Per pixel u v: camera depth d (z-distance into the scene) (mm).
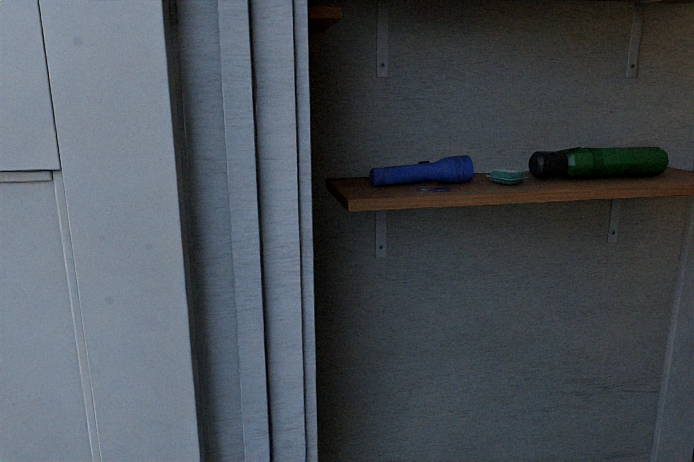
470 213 1020
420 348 1067
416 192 808
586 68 998
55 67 514
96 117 530
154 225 564
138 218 560
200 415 652
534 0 948
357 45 906
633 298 1141
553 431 1183
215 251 628
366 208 765
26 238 560
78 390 607
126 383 600
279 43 588
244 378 660
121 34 517
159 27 521
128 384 601
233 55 570
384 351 1053
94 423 613
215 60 579
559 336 1127
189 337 600
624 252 1110
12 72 509
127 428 613
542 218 1053
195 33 569
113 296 575
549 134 1014
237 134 590
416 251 1017
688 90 1051
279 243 641
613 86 1017
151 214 561
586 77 1002
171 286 583
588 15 975
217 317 647
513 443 1169
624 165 917
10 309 574
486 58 956
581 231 1078
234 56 571
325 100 917
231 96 580
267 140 610
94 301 573
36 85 515
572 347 1140
